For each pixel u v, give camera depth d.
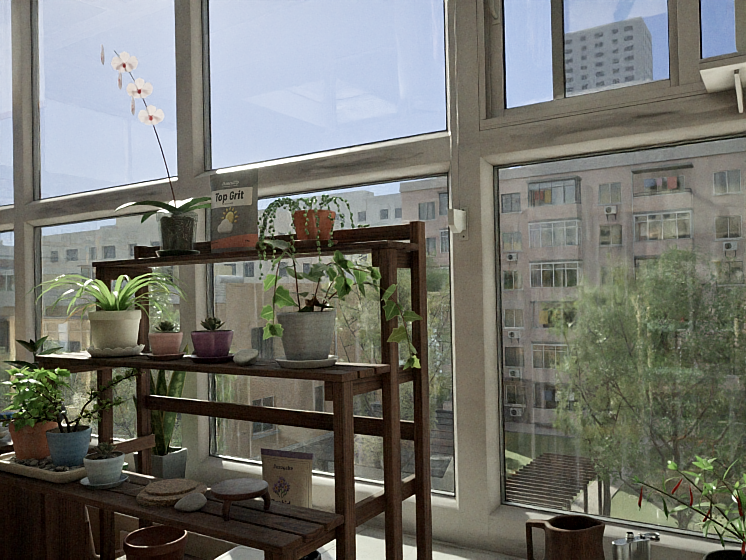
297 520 1.086
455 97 1.689
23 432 1.427
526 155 1.601
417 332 1.367
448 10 1.626
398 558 1.265
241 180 1.547
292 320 1.206
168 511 1.145
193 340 1.360
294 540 0.998
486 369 1.648
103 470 1.286
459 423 1.684
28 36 2.806
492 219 1.661
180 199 2.256
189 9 2.230
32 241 2.797
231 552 1.517
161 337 1.425
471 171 1.665
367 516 1.217
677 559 1.406
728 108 1.353
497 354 1.658
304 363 1.197
